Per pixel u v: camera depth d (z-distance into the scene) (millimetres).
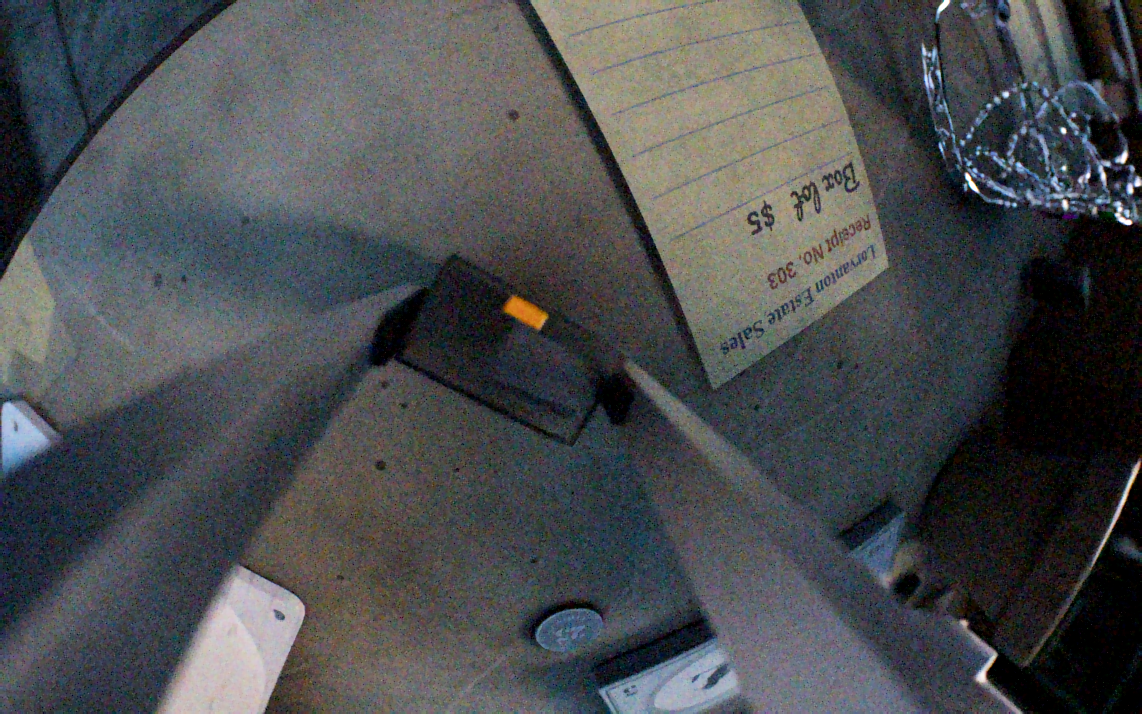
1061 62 133
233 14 58
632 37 81
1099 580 704
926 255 123
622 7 79
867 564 145
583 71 82
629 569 122
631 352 103
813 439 128
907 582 185
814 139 99
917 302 127
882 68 100
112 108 54
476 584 111
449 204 85
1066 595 69
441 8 72
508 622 118
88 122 466
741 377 113
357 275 84
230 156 69
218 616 83
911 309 127
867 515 152
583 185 90
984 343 151
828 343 119
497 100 81
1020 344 161
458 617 113
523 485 106
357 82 73
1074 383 121
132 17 423
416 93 77
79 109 442
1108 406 100
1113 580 657
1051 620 72
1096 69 141
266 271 78
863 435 136
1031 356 150
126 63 459
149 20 445
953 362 144
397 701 119
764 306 107
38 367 62
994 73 115
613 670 129
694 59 86
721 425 116
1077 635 673
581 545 115
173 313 74
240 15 59
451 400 96
